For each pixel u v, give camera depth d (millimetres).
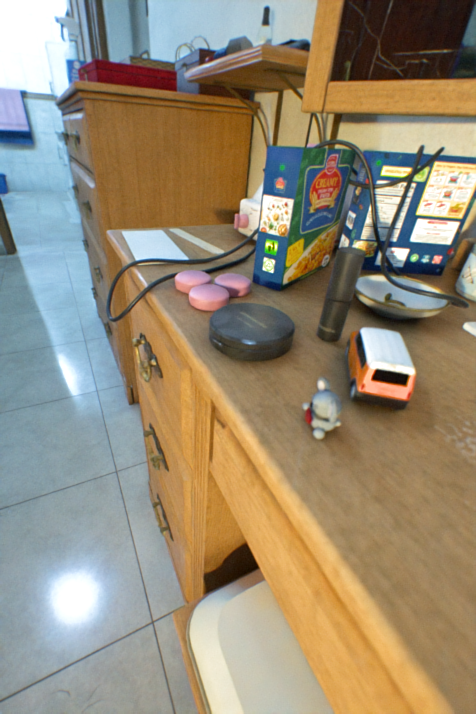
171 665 663
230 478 255
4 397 1285
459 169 355
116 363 1412
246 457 231
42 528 875
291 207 303
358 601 119
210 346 251
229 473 255
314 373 229
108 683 637
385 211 384
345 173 360
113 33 2187
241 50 609
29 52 4439
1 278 2266
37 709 603
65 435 1143
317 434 175
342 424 189
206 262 417
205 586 497
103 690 628
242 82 736
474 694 97
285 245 322
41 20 4332
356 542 133
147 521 906
